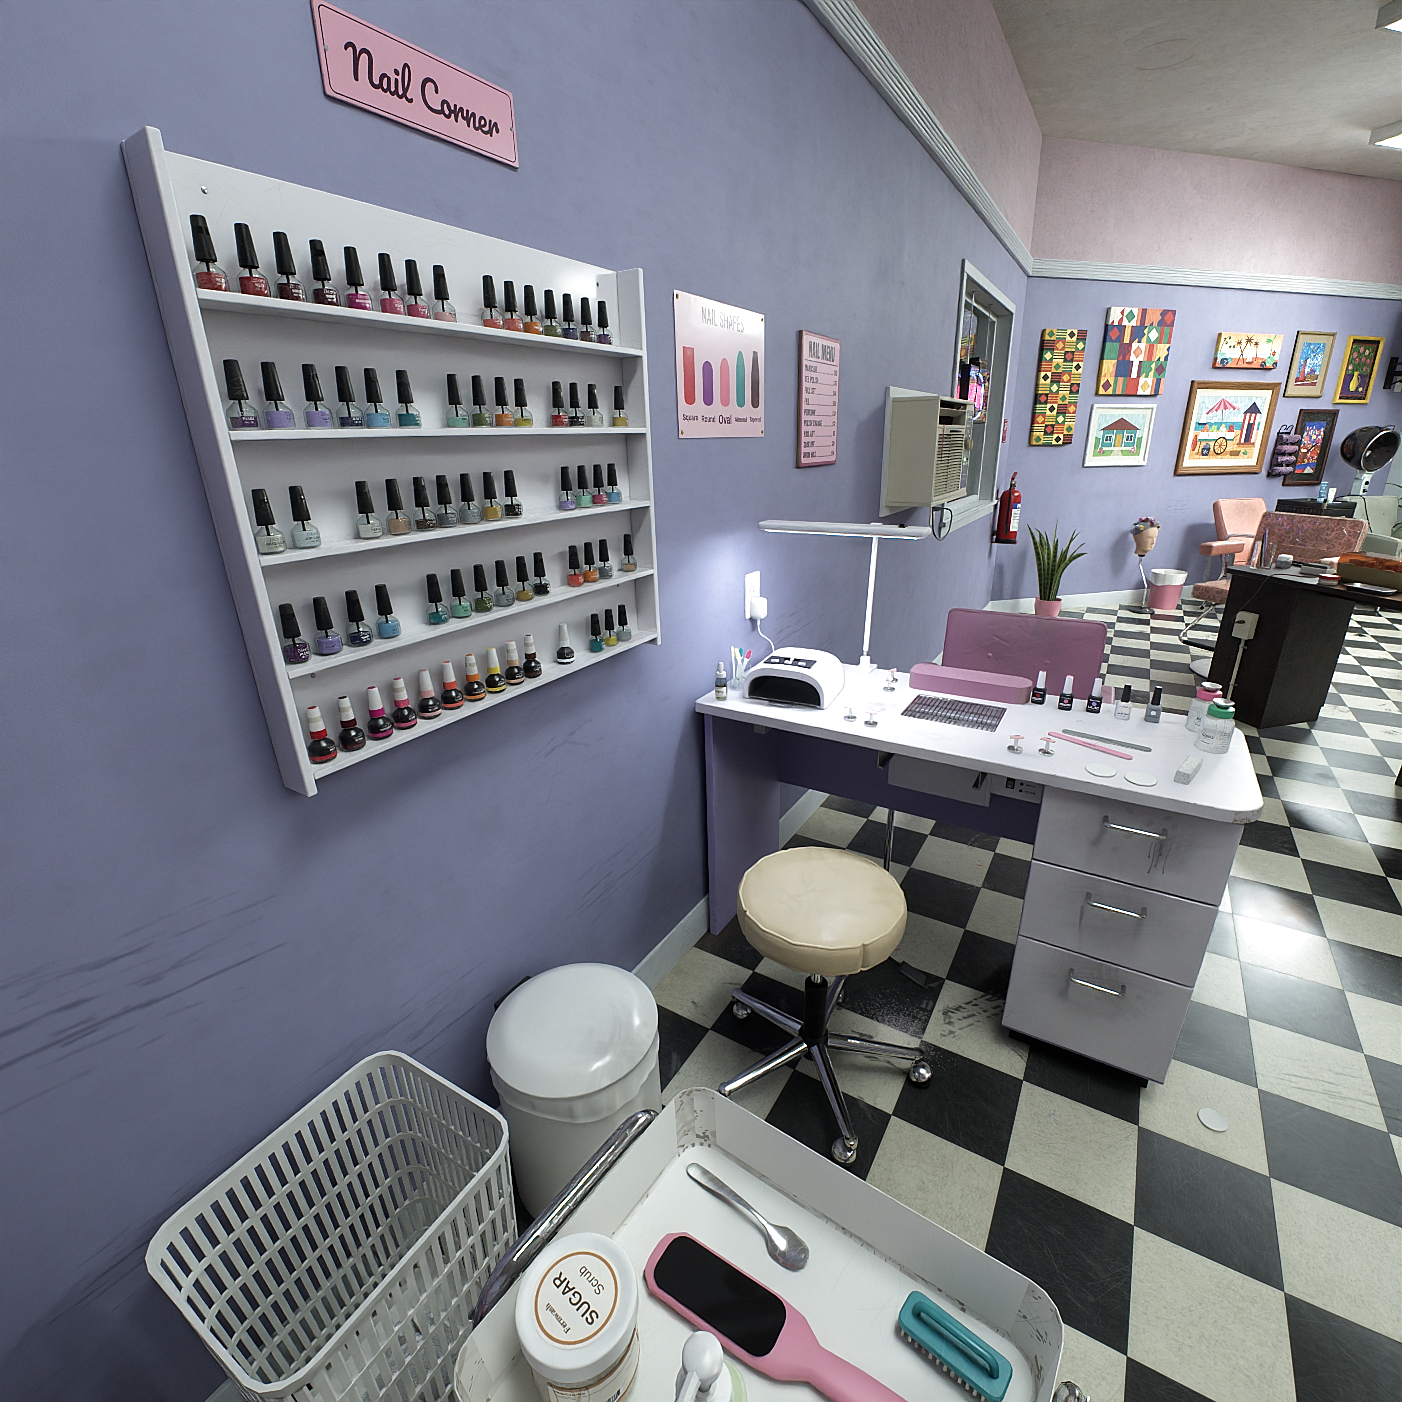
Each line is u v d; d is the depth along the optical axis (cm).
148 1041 81.5
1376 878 218.6
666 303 142.3
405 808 108.5
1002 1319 52.9
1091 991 145.2
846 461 241.5
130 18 63.8
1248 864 228.6
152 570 74.4
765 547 199.5
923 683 179.0
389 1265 113.1
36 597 66.3
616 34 117.5
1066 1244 121.7
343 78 81.1
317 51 78.5
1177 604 577.6
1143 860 131.2
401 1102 109.2
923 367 300.0
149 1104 82.6
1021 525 537.4
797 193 180.8
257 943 91.4
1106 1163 135.5
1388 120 409.3
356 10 81.2
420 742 108.9
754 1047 165.6
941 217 287.9
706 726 180.1
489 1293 50.7
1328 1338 105.7
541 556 118.9
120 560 71.7
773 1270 58.0
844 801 277.3
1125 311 492.7
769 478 194.4
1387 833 242.9
